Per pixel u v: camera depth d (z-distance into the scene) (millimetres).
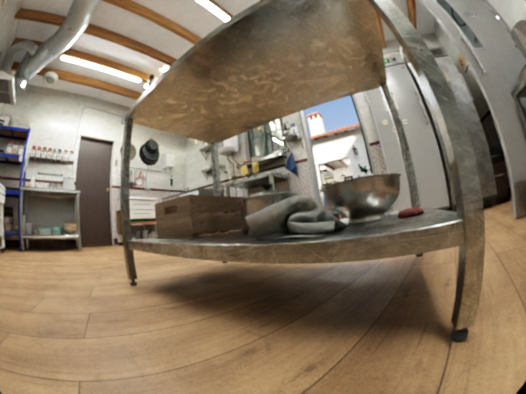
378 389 151
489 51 488
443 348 163
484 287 242
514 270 196
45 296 418
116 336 329
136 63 2387
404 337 249
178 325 441
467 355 111
